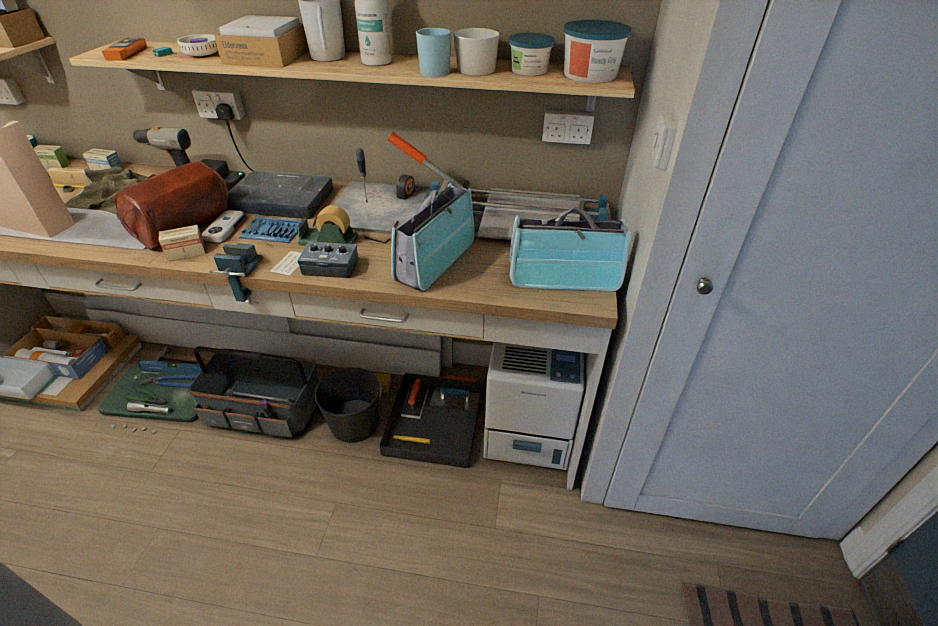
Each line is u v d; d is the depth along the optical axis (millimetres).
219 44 1425
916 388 1260
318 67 1440
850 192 994
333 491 1866
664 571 1659
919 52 833
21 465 1937
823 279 1122
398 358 2251
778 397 1364
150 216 1423
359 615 1557
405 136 1715
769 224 1062
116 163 1884
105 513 1796
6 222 1578
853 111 904
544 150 1668
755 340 1257
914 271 1075
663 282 1199
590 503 1836
